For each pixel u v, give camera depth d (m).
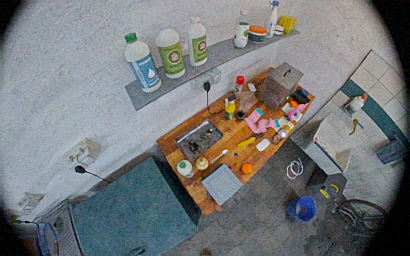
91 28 0.252
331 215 0.951
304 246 0.849
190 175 0.700
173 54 0.372
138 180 0.684
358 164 0.770
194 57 0.453
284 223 1.068
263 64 1.196
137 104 0.406
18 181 0.305
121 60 0.414
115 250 0.453
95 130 0.547
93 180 0.785
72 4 0.163
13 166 0.264
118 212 0.579
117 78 0.461
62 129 0.408
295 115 0.866
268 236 1.023
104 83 0.434
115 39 0.336
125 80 0.493
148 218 0.564
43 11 0.120
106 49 0.342
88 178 0.725
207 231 1.149
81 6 0.184
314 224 0.962
